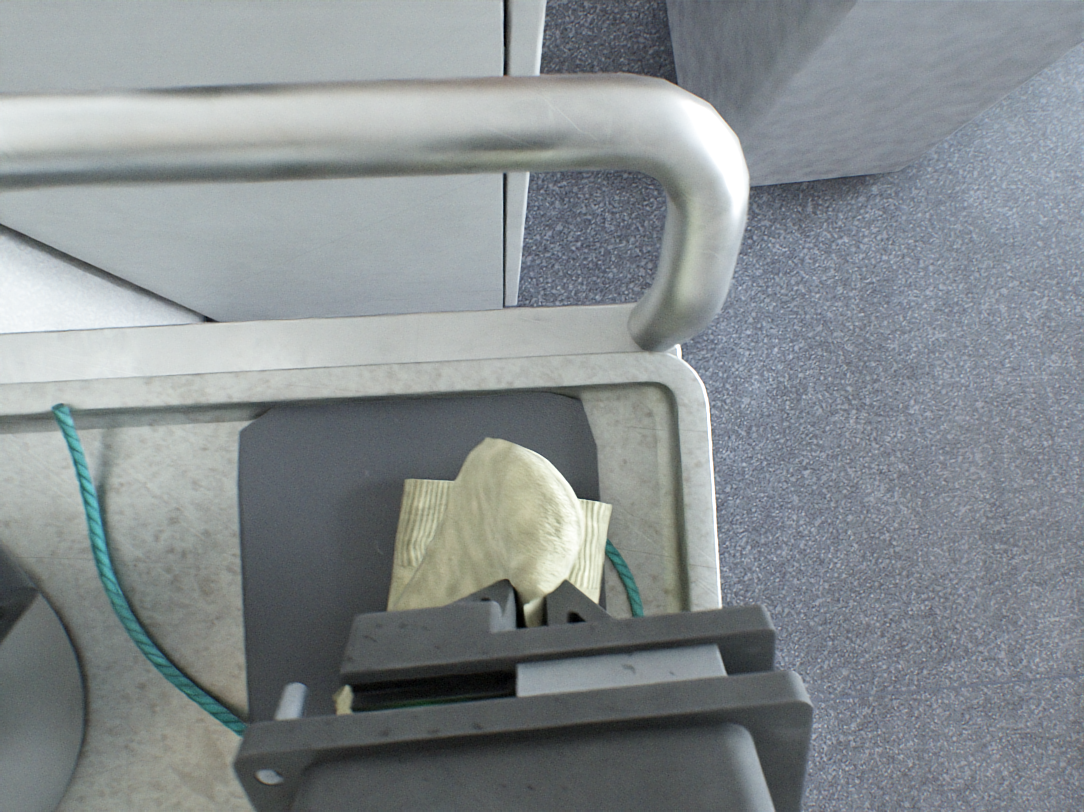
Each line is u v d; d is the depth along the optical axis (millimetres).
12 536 274
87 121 177
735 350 1166
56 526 275
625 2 1174
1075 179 1216
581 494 286
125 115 178
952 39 753
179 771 275
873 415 1178
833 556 1165
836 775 1152
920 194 1197
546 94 185
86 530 276
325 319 294
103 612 275
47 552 275
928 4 679
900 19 700
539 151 190
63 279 709
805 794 1148
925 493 1179
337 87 183
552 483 201
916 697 1166
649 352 277
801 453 1167
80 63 363
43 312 674
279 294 898
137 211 578
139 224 609
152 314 893
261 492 278
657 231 1164
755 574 1155
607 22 1171
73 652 270
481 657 142
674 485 288
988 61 815
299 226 642
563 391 287
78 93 179
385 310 1038
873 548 1170
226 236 657
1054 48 802
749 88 878
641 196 1165
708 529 276
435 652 144
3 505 274
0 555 189
